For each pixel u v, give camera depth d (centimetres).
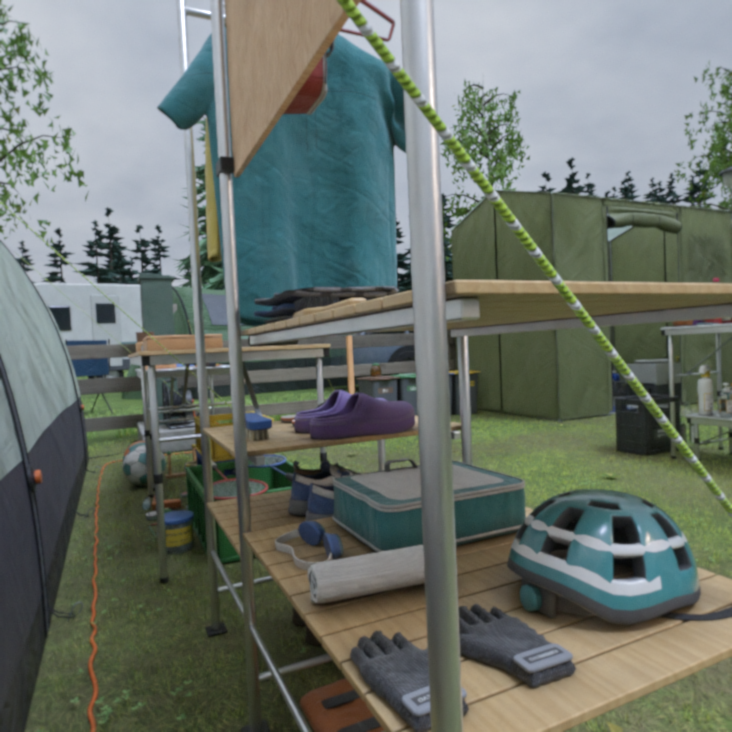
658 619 59.0
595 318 79.2
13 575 106.2
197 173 1774.7
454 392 524.1
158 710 105.0
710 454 304.9
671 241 600.7
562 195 448.9
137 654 125.3
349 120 124.1
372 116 126.7
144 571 174.1
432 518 36.1
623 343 664.7
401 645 54.3
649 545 58.8
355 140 124.1
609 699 46.3
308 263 124.2
